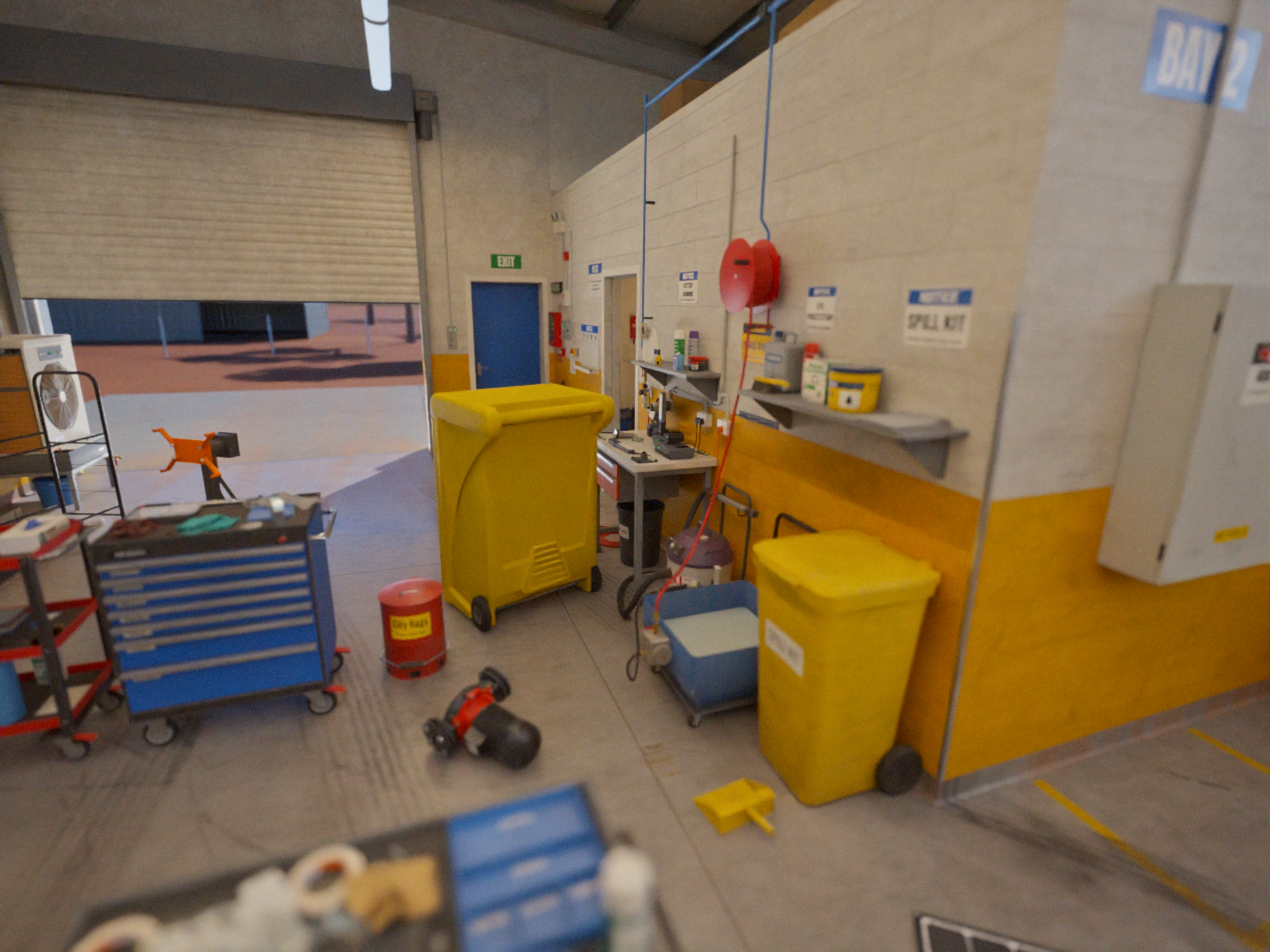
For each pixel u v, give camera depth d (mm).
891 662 2217
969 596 2127
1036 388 1991
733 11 6556
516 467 3395
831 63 2578
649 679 3096
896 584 2090
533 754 2548
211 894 1092
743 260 2916
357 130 6443
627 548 4378
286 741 2630
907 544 2381
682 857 2104
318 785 2395
